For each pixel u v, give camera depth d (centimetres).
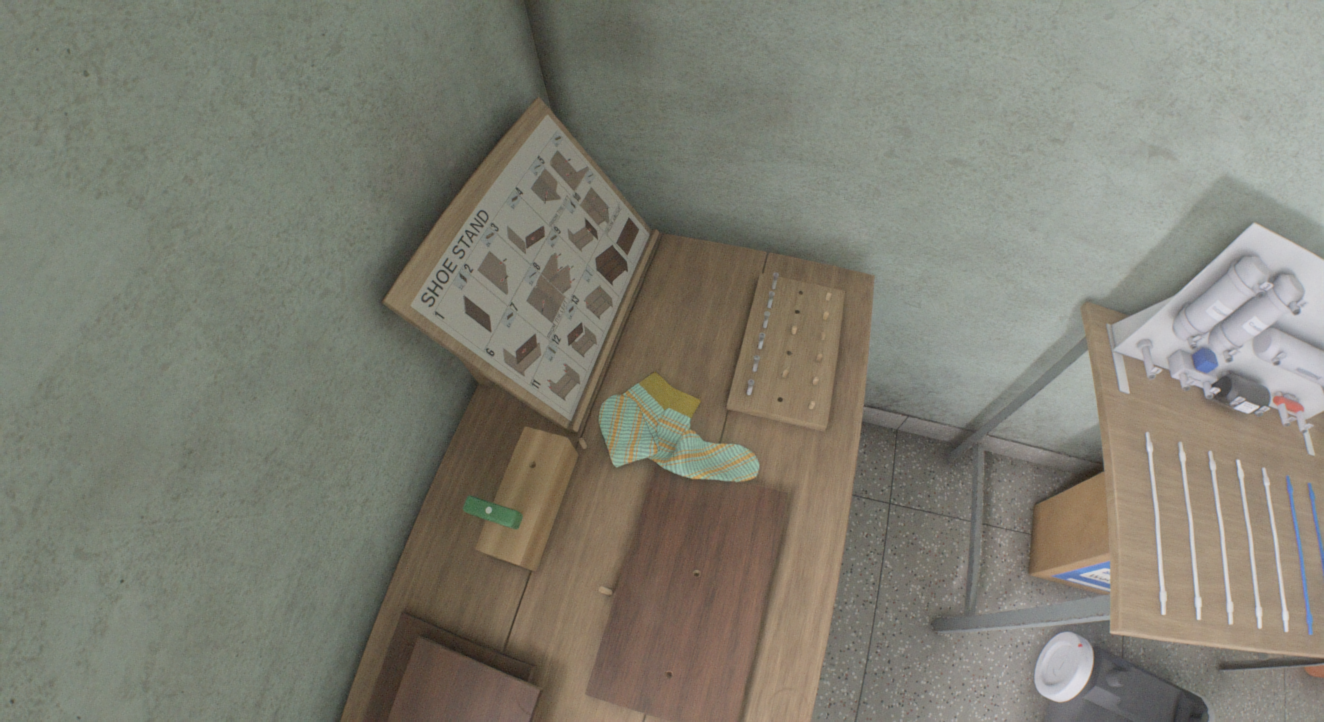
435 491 72.4
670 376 80.2
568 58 72.2
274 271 40.1
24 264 18.1
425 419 71.6
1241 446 66.8
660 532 67.3
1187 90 44.6
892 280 99.2
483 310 63.0
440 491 72.3
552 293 72.9
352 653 61.4
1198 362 66.3
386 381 61.0
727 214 96.5
